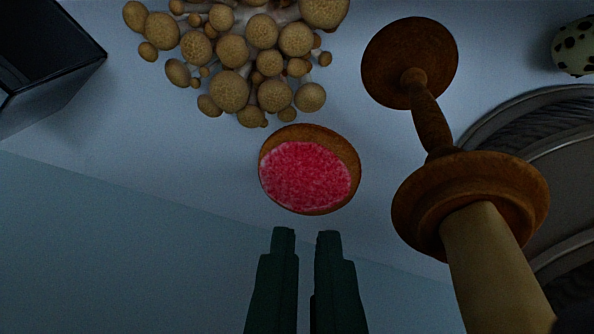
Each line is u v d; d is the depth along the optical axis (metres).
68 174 0.297
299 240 0.301
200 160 0.269
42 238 0.241
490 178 0.076
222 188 0.283
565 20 0.172
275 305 0.107
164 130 0.258
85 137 0.276
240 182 0.275
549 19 0.173
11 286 0.210
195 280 0.245
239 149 0.256
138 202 0.291
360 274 0.287
